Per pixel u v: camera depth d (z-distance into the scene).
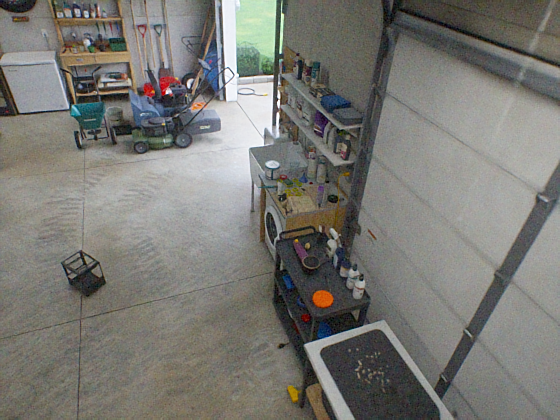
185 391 2.957
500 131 1.904
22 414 2.781
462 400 2.526
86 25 6.594
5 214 4.482
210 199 4.902
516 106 1.804
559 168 1.670
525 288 1.934
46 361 3.099
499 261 2.049
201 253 4.132
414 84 2.407
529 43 1.752
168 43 7.195
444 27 2.140
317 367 2.357
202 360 3.162
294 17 3.952
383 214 2.984
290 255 2.996
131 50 7.047
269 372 3.108
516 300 1.996
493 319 2.160
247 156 5.801
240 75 8.247
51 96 6.481
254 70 8.293
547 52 1.686
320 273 2.862
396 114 2.621
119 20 6.694
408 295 2.871
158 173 5.316
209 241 4.286
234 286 3.794
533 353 1.962
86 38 6.414
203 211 4.703
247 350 3.252
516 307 2.004
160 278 3.830
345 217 3.458
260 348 3.273
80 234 4.276
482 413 2.380
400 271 2.910
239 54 7.995
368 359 2.407
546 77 1.652
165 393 2.938
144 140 5.682
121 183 5.084
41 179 5.066
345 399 2.205
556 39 1.644
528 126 1.767
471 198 2.147
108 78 6.824
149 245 4.191
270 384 3.031
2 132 5.998
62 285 3.706
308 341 2.807
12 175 5.105
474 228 2.166
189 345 3.264
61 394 2.901
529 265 1.890
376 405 2.185
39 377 2.995
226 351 3.236
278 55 4.356
